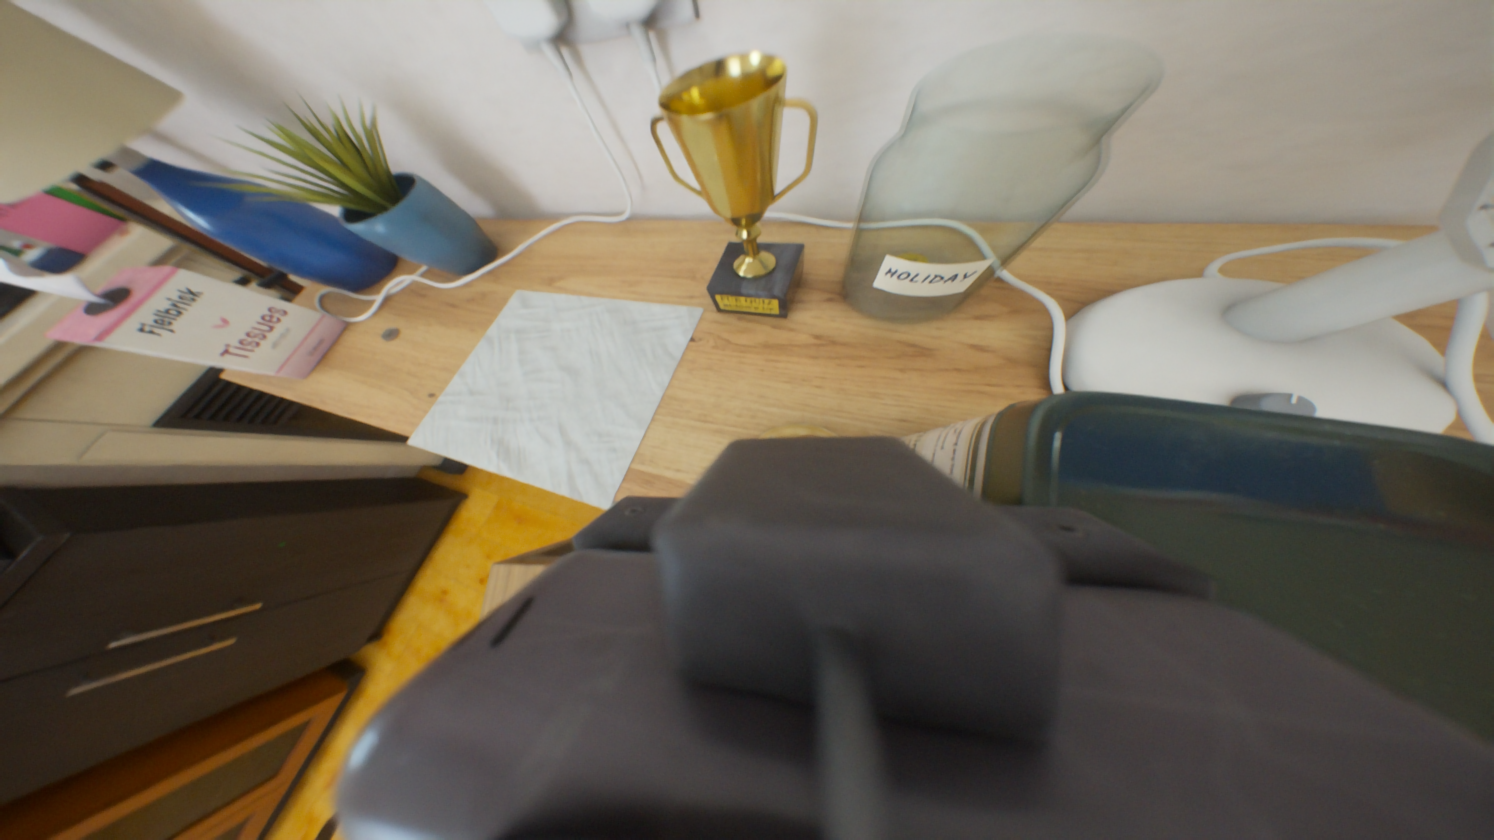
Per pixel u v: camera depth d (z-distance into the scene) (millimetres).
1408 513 63
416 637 1002
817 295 276
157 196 663
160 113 256
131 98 245
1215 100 179
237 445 750
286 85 314
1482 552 59
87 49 238
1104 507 73
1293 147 191
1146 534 70
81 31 305
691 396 262
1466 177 77
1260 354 168
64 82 224
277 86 317
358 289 428
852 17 179
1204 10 151
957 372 225
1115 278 228
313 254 371
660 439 252
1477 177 75
